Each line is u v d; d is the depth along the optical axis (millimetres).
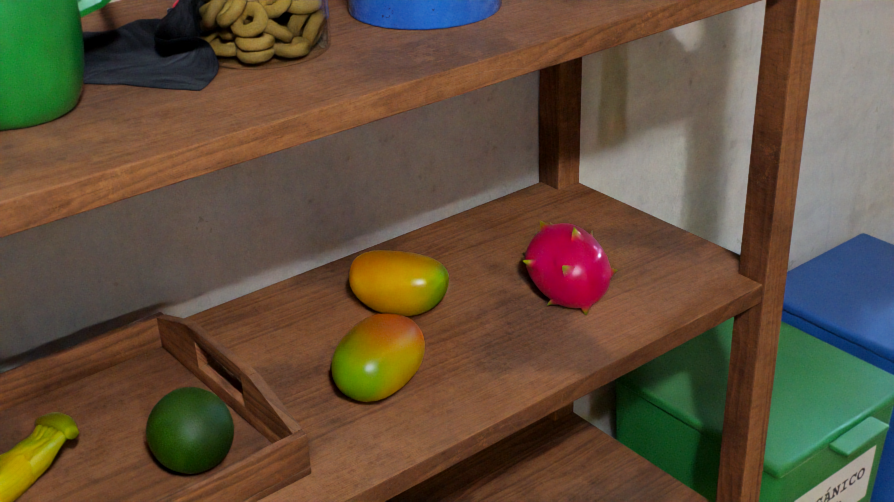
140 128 810
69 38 806
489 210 1490
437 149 1433
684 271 1335
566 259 1232
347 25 1008
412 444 1067
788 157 1235
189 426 984
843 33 1904
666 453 1729
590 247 1243
